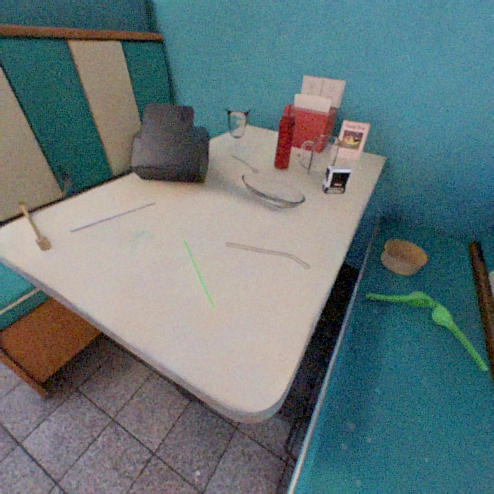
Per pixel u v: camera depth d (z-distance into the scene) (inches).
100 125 46.64
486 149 38.12
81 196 27.83
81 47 40.65
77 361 43.27
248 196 30.49
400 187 46.49
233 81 50.69
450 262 39.89
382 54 38.00
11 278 31.38
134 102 51.01
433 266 38.87
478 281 37.56
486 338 30.73
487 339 30.48
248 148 42.91
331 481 19.15
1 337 30.90
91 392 39.87
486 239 41.49
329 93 43.49
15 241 21.70
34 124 38.37
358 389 24.35
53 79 38.75
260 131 50.72
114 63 45.63
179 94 58.11
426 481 19.55
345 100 43.35
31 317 33.21
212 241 23.60
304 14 39.85
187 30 49.67
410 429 22.12
